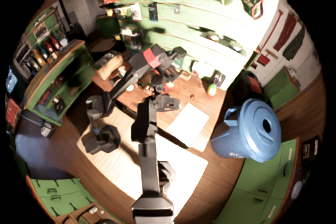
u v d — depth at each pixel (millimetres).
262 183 549
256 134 576
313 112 395
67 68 1315
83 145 618
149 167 211
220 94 636
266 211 269
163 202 167
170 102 376
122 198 907
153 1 384
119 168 565
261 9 160
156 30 554
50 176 835
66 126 1315
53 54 854
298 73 789
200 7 328
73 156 1098
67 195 510
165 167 572
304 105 606
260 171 676
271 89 1320
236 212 552
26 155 818
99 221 612
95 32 2883
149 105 271
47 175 822
